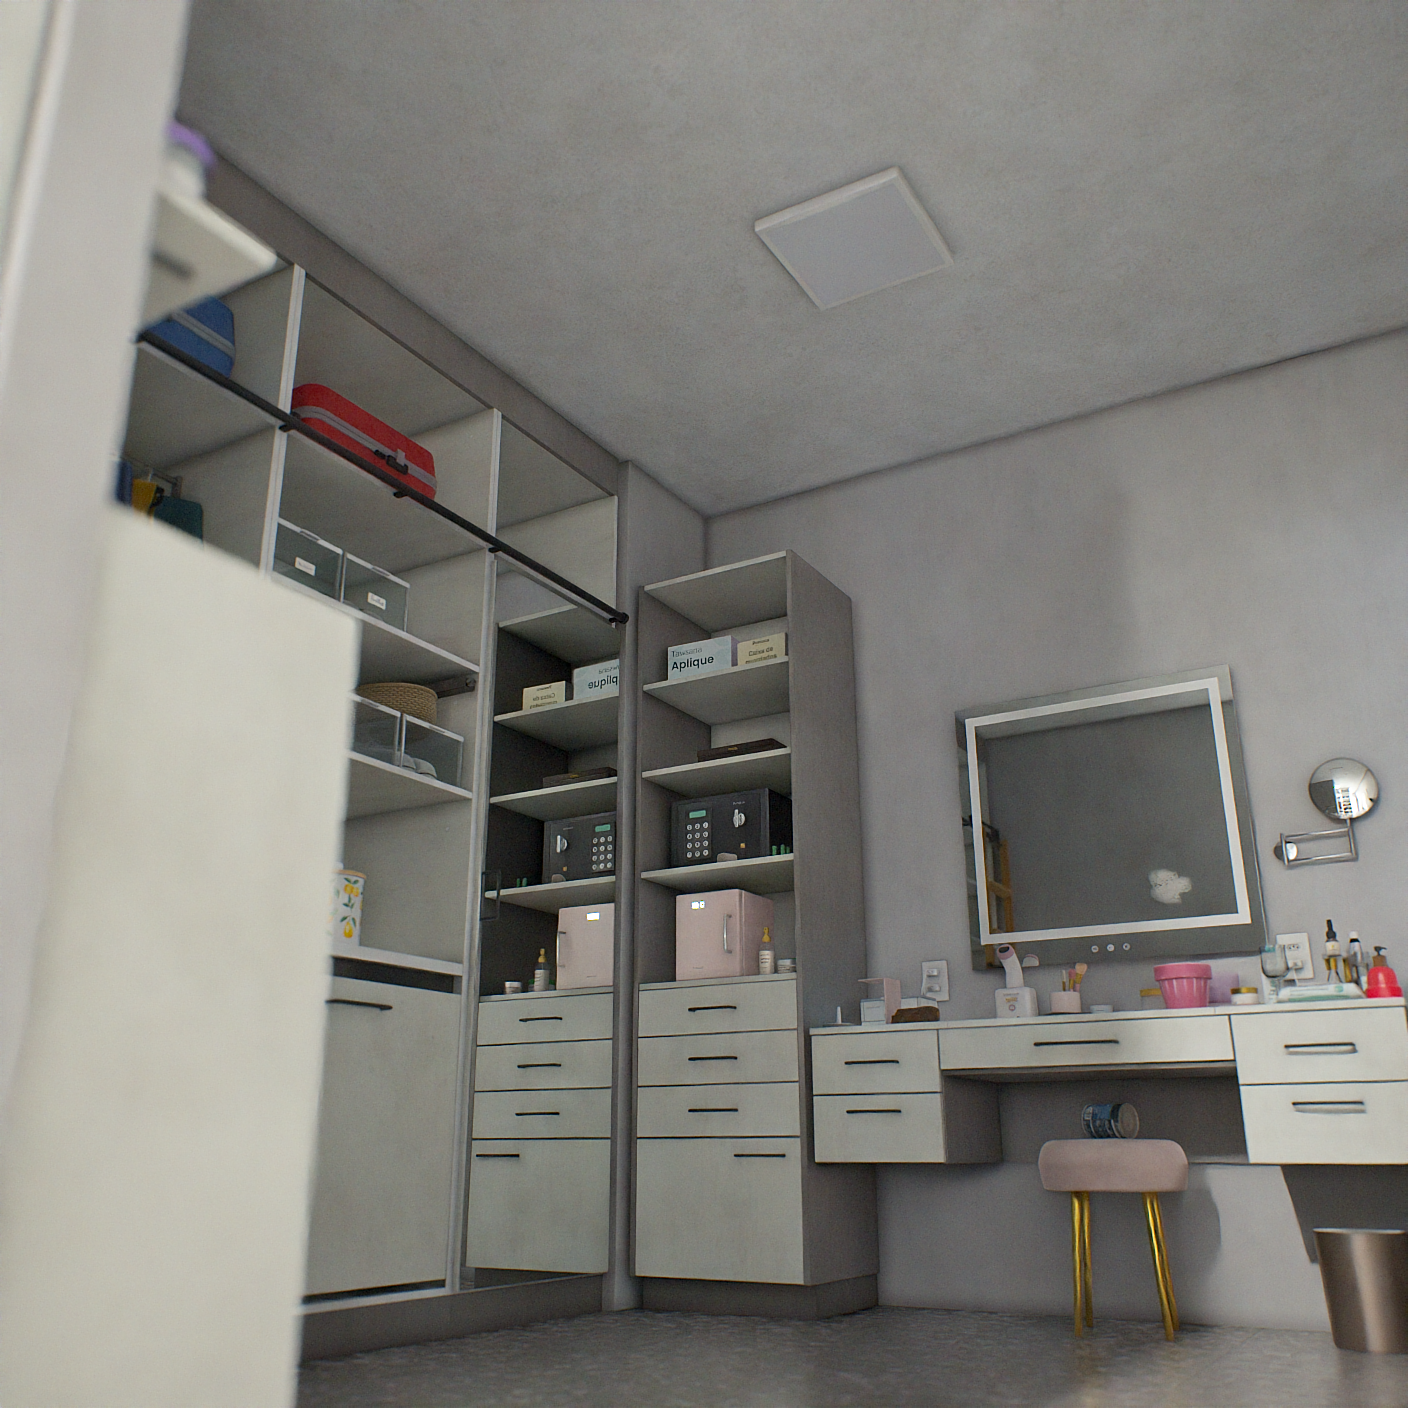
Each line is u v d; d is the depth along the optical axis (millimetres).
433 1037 3326
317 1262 2894
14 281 982
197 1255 1028
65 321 1011
